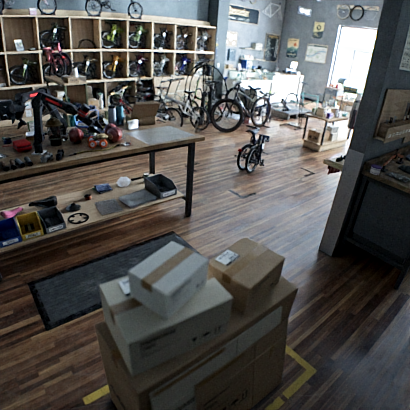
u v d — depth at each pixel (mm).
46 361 1656
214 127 6494
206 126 5975
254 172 4418
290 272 2537
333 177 4498
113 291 1116
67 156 2164
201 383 1176
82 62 6335
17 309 1962
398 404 1535
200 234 2944
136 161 4480
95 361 1698
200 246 2776
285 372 1723
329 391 1617
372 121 2158
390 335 1979
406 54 2083
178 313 1051
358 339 1948
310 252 2802
